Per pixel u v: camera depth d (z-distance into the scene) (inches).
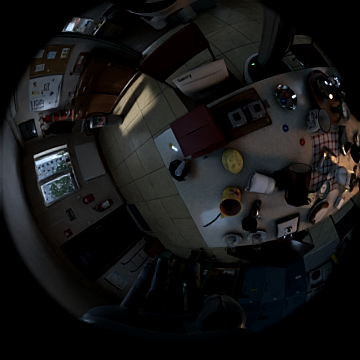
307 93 5.50
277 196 13.22
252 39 15.99
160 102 48.40
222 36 21.52
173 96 44.45
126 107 59.92
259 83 9.65
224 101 12.87
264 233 15.21
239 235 18.81
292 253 20.52
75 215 52.40
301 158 9.64
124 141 70.03
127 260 72.28
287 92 7.68
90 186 74.50
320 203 7.60
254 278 36.42
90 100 41.98
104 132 81.64
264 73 17.90
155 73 16.98
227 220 19.13
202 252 71.31
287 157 11.04
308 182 7.21
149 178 68.60
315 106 5.37
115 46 24.43
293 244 20.35
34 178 27.18
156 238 94.36
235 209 14.93
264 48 9.03
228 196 14.16
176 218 69.46
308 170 7.20
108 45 21.10
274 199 13.60
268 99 9.97
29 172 22.73
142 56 41.86
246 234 17.94
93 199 72.14
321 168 7.32
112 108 64.16
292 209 11.91
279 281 20.63
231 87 19.12
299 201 8.23
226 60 27.80
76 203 58.49
